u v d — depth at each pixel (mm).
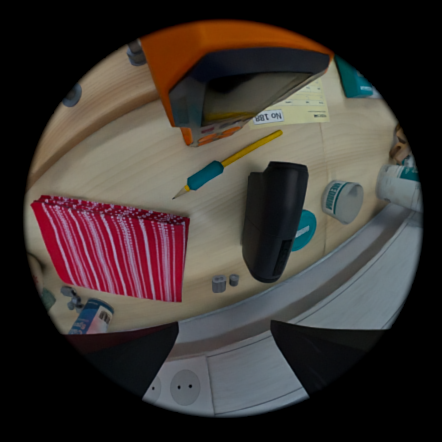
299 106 130
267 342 141
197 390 99
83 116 73
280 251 110
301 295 217
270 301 234
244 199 167
